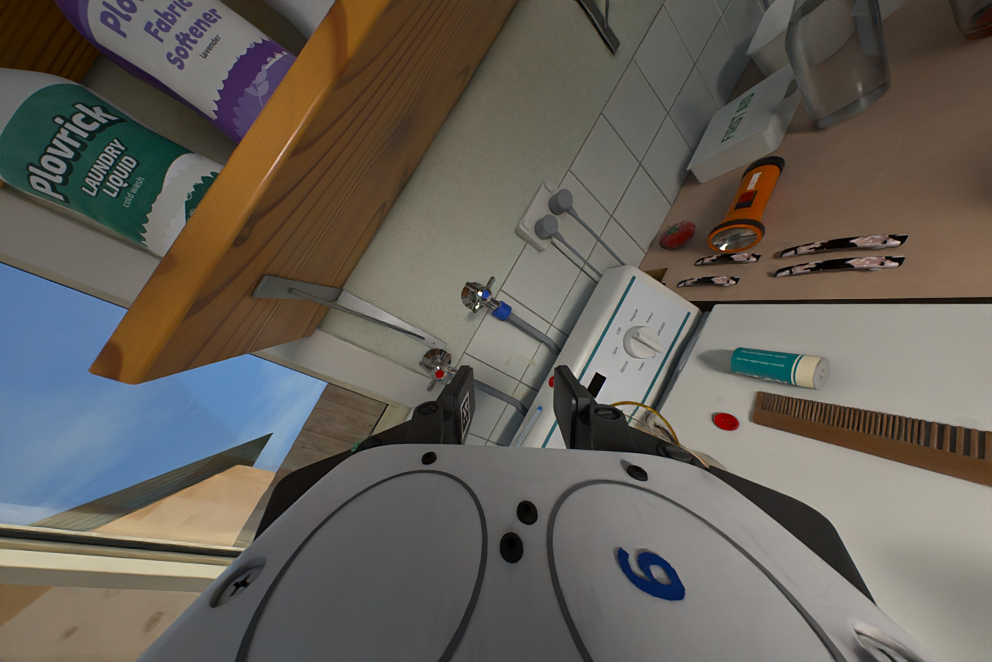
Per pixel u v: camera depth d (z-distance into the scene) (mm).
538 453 52
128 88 251
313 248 215
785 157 379
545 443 333
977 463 148
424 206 369
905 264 227
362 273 352
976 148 226
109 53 165
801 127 381
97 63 242
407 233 366
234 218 132
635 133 485
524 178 420
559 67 414
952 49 275
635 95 472
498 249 422
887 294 228
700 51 515
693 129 541
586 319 373
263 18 279
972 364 165
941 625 136
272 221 154
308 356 330
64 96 158
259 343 218
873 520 167
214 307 148
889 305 207
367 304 351
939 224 222
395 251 364
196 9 167
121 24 156
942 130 250
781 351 250
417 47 195
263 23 279
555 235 401
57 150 158
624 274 351
